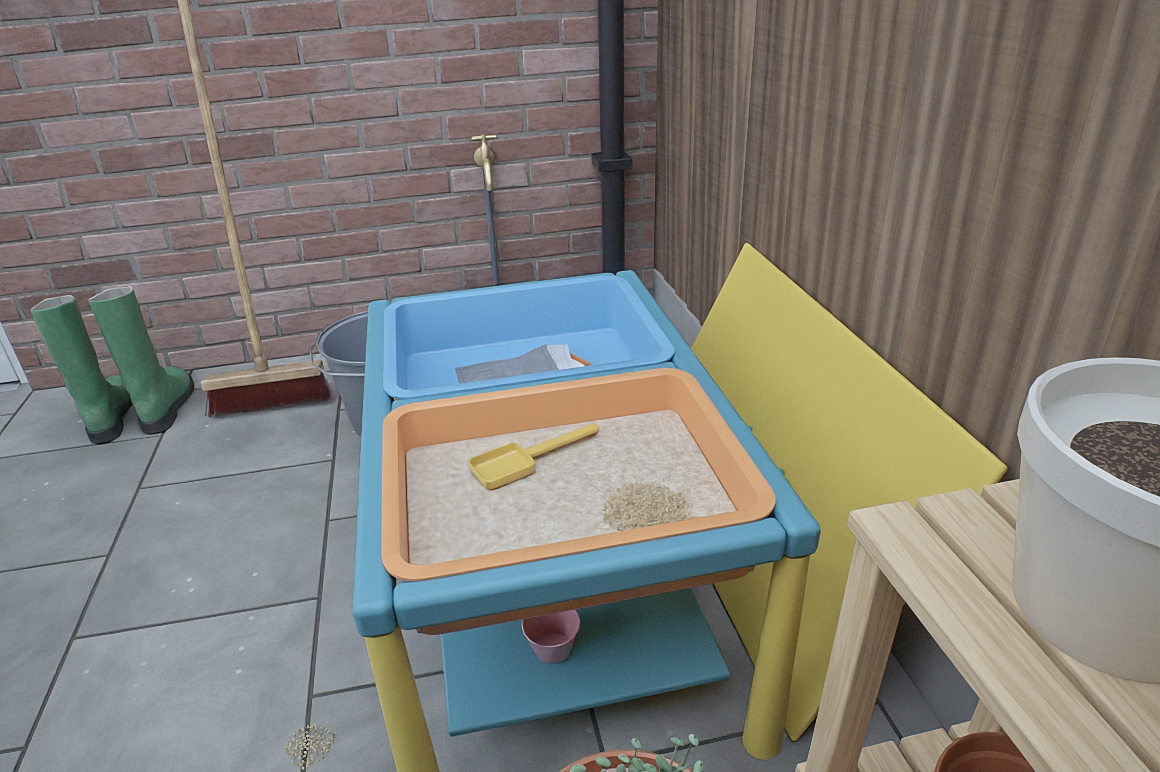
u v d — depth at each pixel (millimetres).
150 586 1489
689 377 1203
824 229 1326
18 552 1586
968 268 982
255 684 1281
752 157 1571
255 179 2016
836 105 1228
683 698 1229
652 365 1248
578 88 2070
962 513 677
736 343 1556
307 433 1938
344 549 1561
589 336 1586
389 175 2086
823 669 1123
